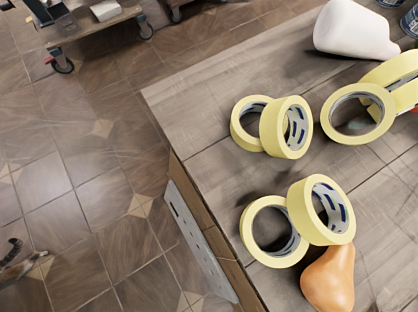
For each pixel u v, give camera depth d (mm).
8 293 931
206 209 592
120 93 1284
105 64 1353
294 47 447
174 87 408
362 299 297
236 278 628
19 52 1374
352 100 407
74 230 1022
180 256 994
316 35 400
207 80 415
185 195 763
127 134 1195
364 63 437
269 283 301
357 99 408
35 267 969
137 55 1383
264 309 517
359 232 327
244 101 359
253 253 281
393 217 336
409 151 374
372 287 303
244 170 356
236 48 444
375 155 370
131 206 1065
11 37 1410
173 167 736
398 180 356
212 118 387
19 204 1057
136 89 1295
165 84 410
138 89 1296
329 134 348
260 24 1497
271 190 346
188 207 822
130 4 1236
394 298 299
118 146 1170
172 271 975
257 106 376
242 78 418
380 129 306
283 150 299
